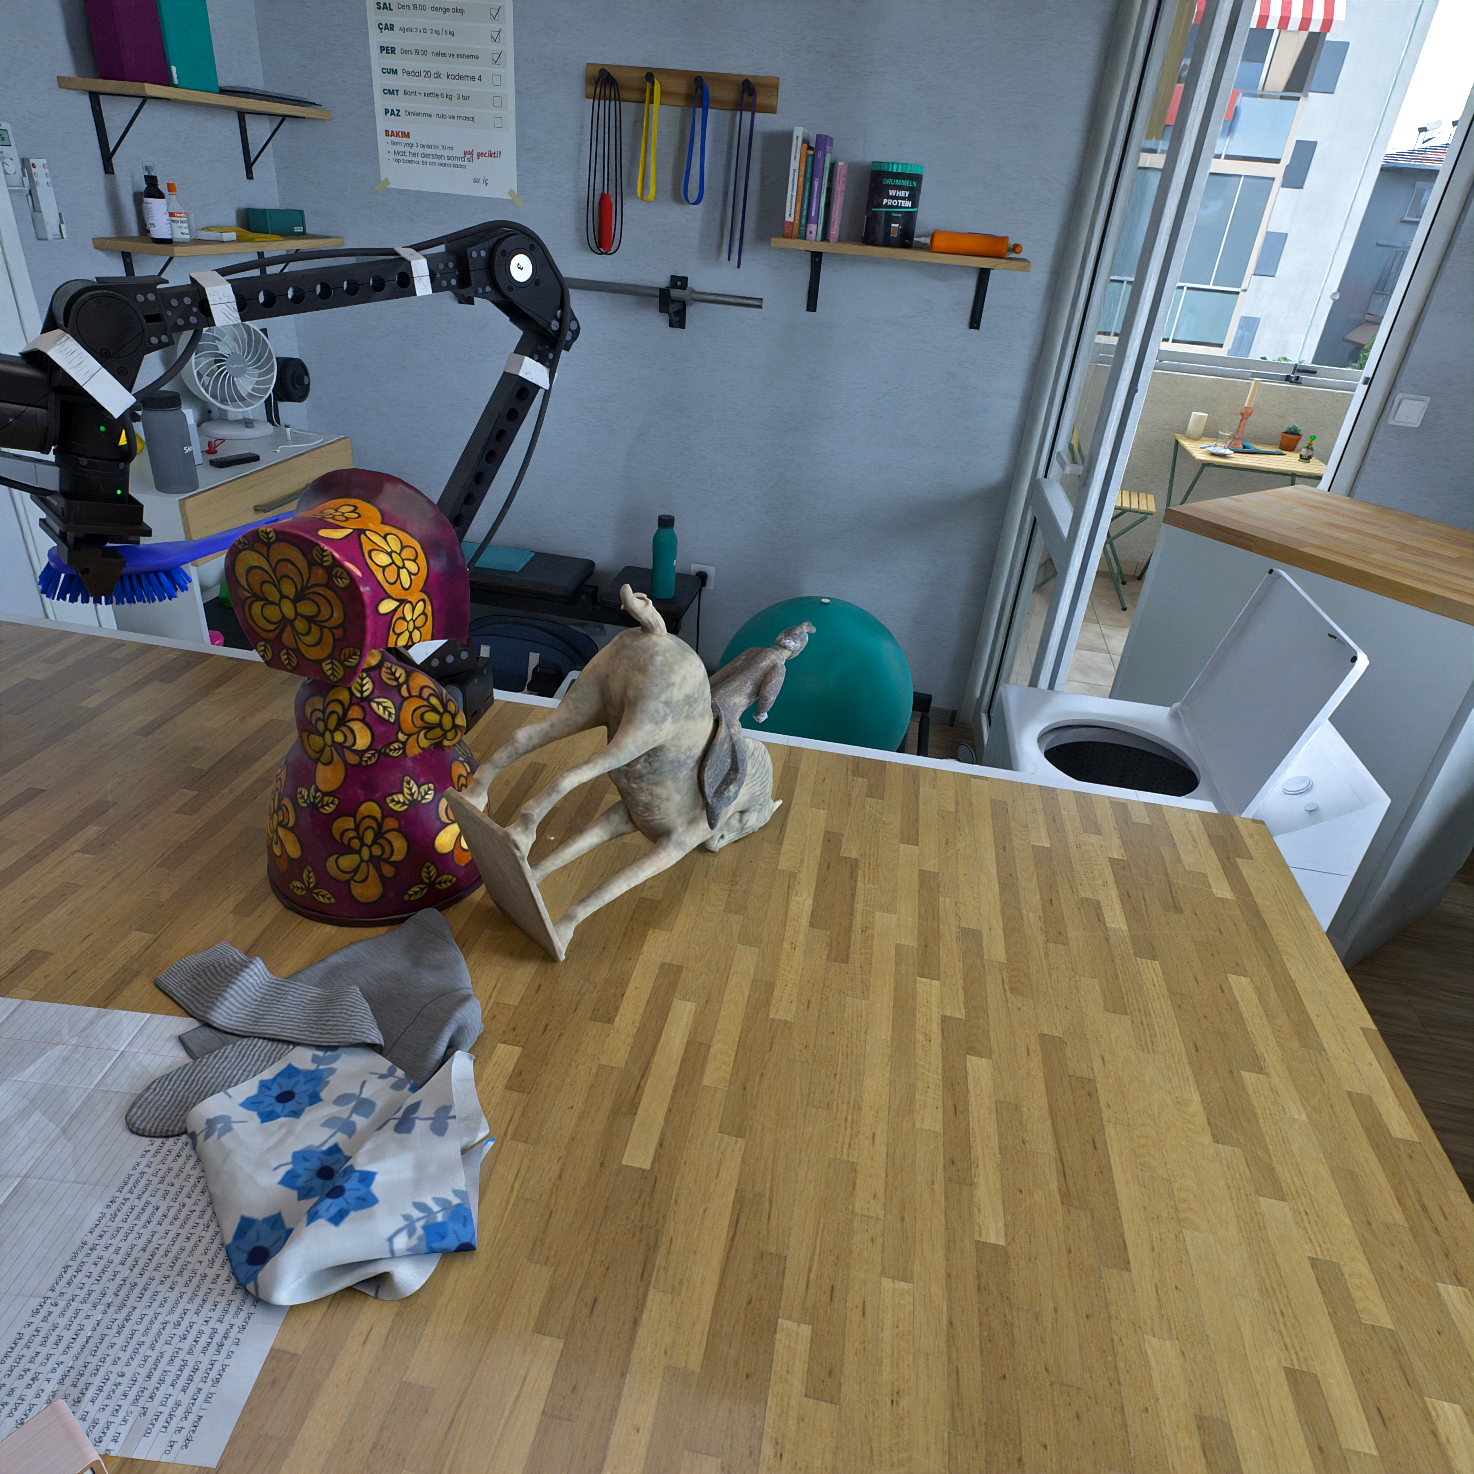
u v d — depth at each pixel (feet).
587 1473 1.730
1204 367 14.435
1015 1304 2.059
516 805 3.520
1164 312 6.322
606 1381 1.864
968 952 3.019
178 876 3.036
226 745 3.715
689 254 9.085
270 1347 1.868
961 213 8.491
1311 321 13.953
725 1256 2.100
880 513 9.866
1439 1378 1.994
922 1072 2.588
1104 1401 1.904
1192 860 3.556
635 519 10.424
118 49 6.959
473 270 3.280
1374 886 7.138
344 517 2.583
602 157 8.849
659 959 2.884
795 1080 2.531
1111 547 15.279
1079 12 7.686
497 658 10.238
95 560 2.806
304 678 2.818
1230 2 5.535
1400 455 8.688
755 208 8.794
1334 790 4.983
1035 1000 2.859
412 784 2.849
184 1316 1.905
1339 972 3.076
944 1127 2.439
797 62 8.213
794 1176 2.284
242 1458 1.708
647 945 2.932
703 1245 2.118
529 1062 2.514
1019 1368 1.945
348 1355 1.868
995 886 3.325
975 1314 2.033
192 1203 2.108
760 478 9.944
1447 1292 2.160
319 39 8.860
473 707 3.939
